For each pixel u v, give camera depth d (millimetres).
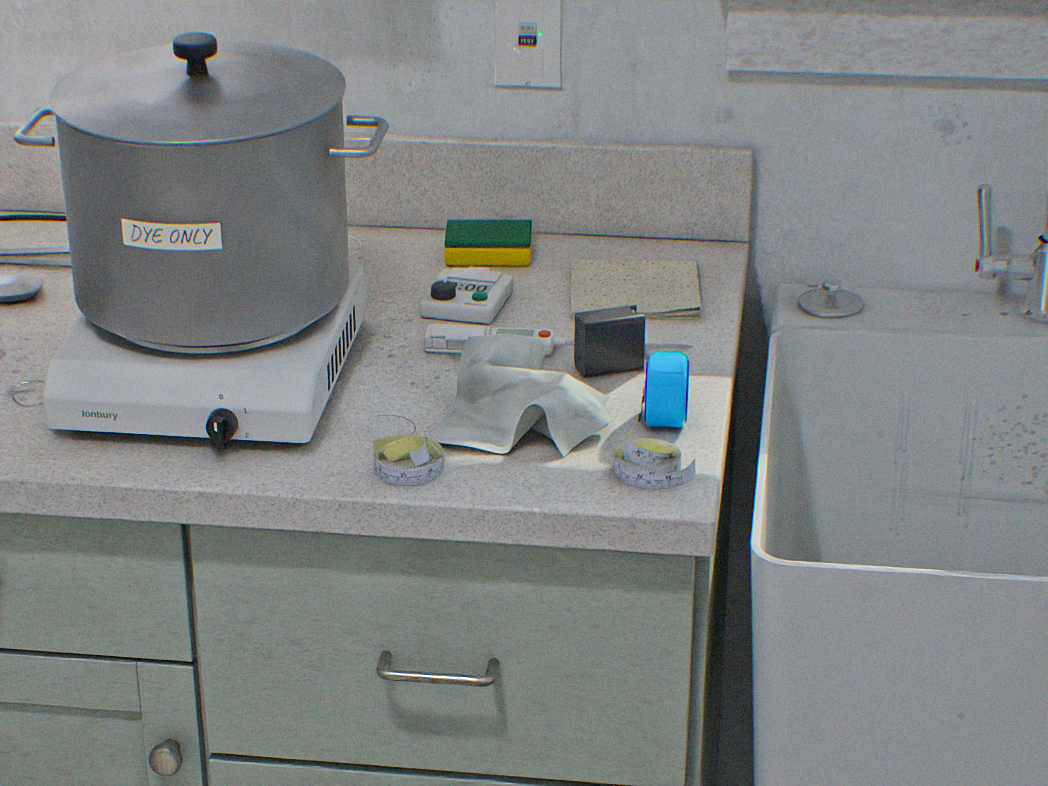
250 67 2150
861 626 2075
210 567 2163
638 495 2060
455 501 2059
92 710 2277
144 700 2252
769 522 2301
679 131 2503
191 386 2135
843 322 2466
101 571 2185
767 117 2479
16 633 2238
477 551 2106
